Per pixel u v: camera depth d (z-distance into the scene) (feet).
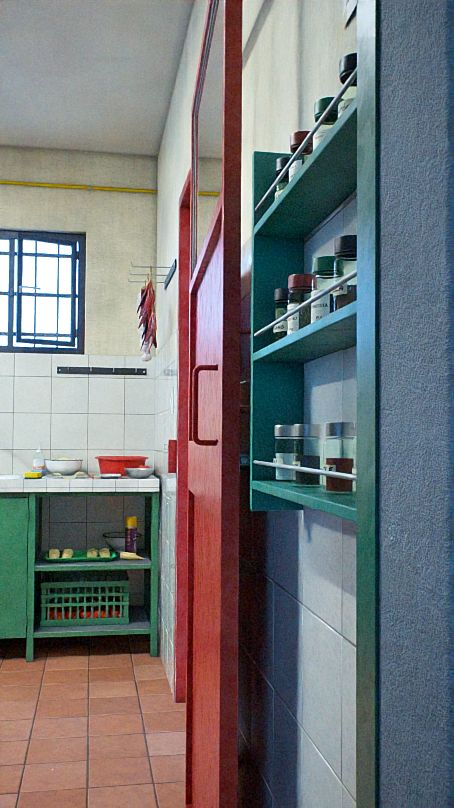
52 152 14.136
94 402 14.105
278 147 4.903
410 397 1.618
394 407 1.703
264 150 5.309
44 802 7.457
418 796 1.552
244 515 5.782
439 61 1.502
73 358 14.067
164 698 10.457
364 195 1.882
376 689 1.770
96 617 12.632
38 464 13.621
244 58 6.074
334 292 2.991
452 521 1.437
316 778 3.876
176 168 11.066
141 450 14.225
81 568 12.260
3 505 12.073
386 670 1.728
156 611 12.428
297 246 4.210
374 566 1.783
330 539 3.701
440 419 1.477
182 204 10.409
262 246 4.176
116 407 14.171
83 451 14.041
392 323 1.720
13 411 13.859
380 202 1.803
